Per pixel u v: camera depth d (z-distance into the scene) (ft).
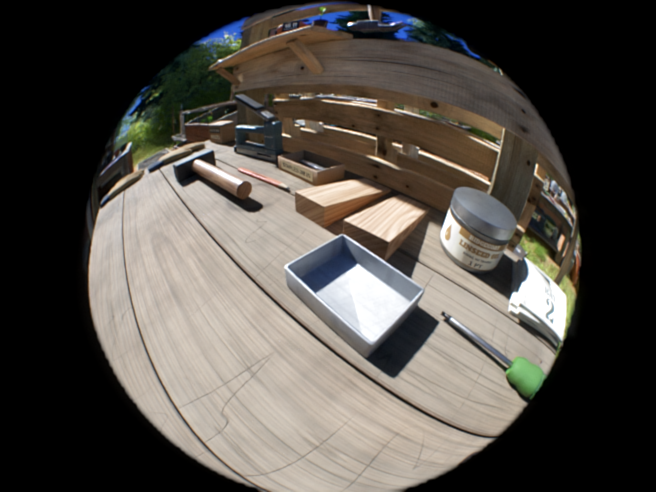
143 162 11.627
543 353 0.482
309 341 0.622
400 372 0.551
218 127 2.067
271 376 0.531
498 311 0.709
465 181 1.988
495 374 0.498
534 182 1.125
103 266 0.721
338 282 0.781
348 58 1.228
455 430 0.382
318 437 0.408
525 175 0.918
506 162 0.990
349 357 0.589
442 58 0.811
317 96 9.602
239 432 0.387
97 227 1.008
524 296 0.641
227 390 0.478
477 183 2.221
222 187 1.200
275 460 0.337
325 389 0.515
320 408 0.473
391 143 2.168
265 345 0.600
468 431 0.368
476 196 0.855
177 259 0.828
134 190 1.430
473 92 0.844
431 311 0.709
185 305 0.666
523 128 0.716
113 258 0.782
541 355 0.480
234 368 0.532
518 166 0.932
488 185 2.119
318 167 1.455
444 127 1.502
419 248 0.953
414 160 2.278
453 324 0.641
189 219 1.051
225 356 0.556
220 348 0.572
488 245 0.743
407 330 0.656
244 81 2.066
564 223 4.278
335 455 0.366
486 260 0.787
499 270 0.866
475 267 0.825
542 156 0.864
